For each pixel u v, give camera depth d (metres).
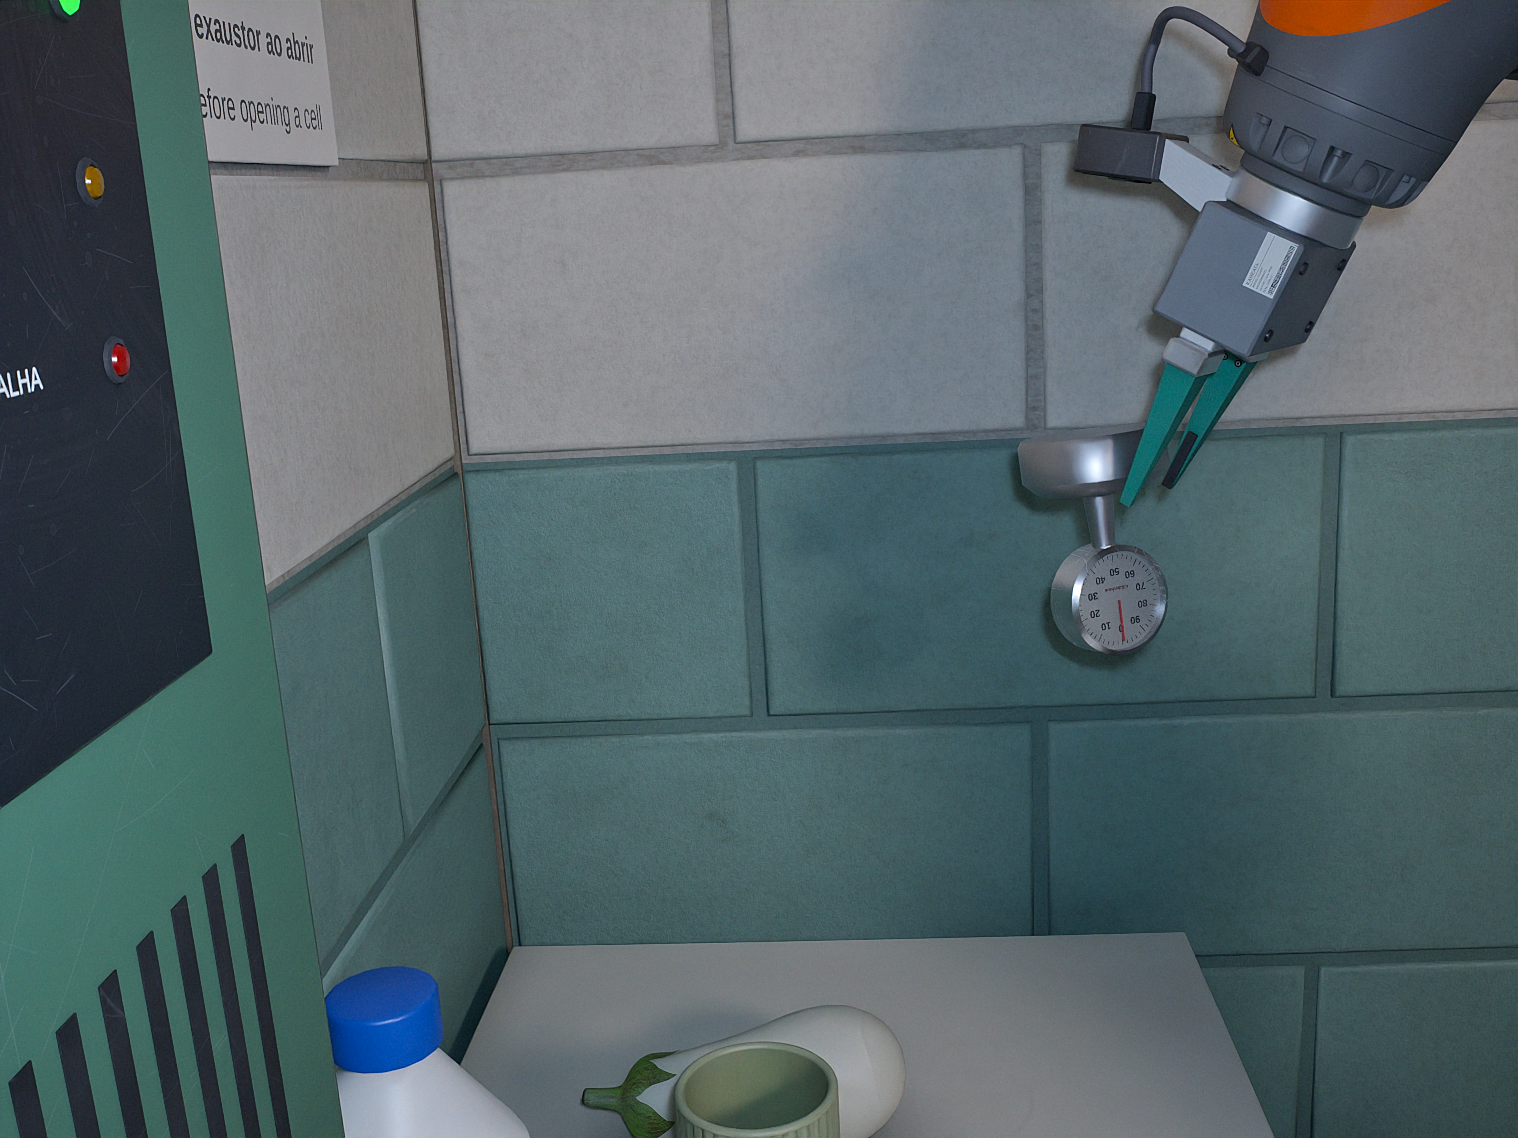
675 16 0.971
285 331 0.740
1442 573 1.027
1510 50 0.621
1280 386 1.004
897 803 1.095
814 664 1.072
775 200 0.996
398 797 0.888
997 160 0.981
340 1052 0.524
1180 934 1.035
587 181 1.000
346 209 0.835
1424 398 1.000
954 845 1.100
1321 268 0.697
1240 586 1.039
